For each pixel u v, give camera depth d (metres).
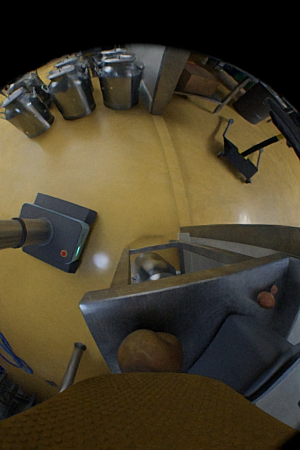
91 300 0.168
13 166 0.702
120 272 0.361
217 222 1.006
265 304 0.163
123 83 0.288
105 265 1.068
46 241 0.736
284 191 0.874
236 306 0.183
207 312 0.180
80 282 1.098
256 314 0.196
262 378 0.069
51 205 0.780
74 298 1.139
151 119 0.689
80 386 0.057
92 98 0.445
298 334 0.154
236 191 0.918
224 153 0.723
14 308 1.150
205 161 0.836
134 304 0.168
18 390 1.952
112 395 0.053
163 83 0.259
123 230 0.997
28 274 1.047
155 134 0.752
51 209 0.788
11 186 0.774
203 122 0.677
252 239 0.337
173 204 0.954
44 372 1.536
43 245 0.751
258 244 0.314
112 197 0.918
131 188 0.904
